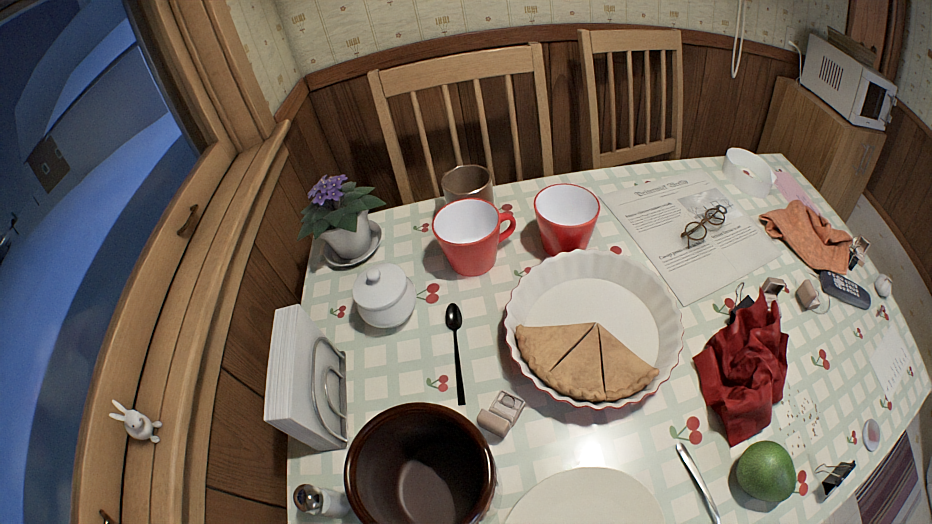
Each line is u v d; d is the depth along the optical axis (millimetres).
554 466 375
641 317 465
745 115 1137
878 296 363
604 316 478
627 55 840
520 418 419
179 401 299
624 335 454
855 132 674
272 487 463
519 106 1108
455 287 559
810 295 381
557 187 546
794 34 765
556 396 385
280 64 762
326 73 913
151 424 270
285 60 794
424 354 496
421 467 390
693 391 391
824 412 303
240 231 494
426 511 355
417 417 326
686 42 897
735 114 1137
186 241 474
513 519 332
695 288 481
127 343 314
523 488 365
